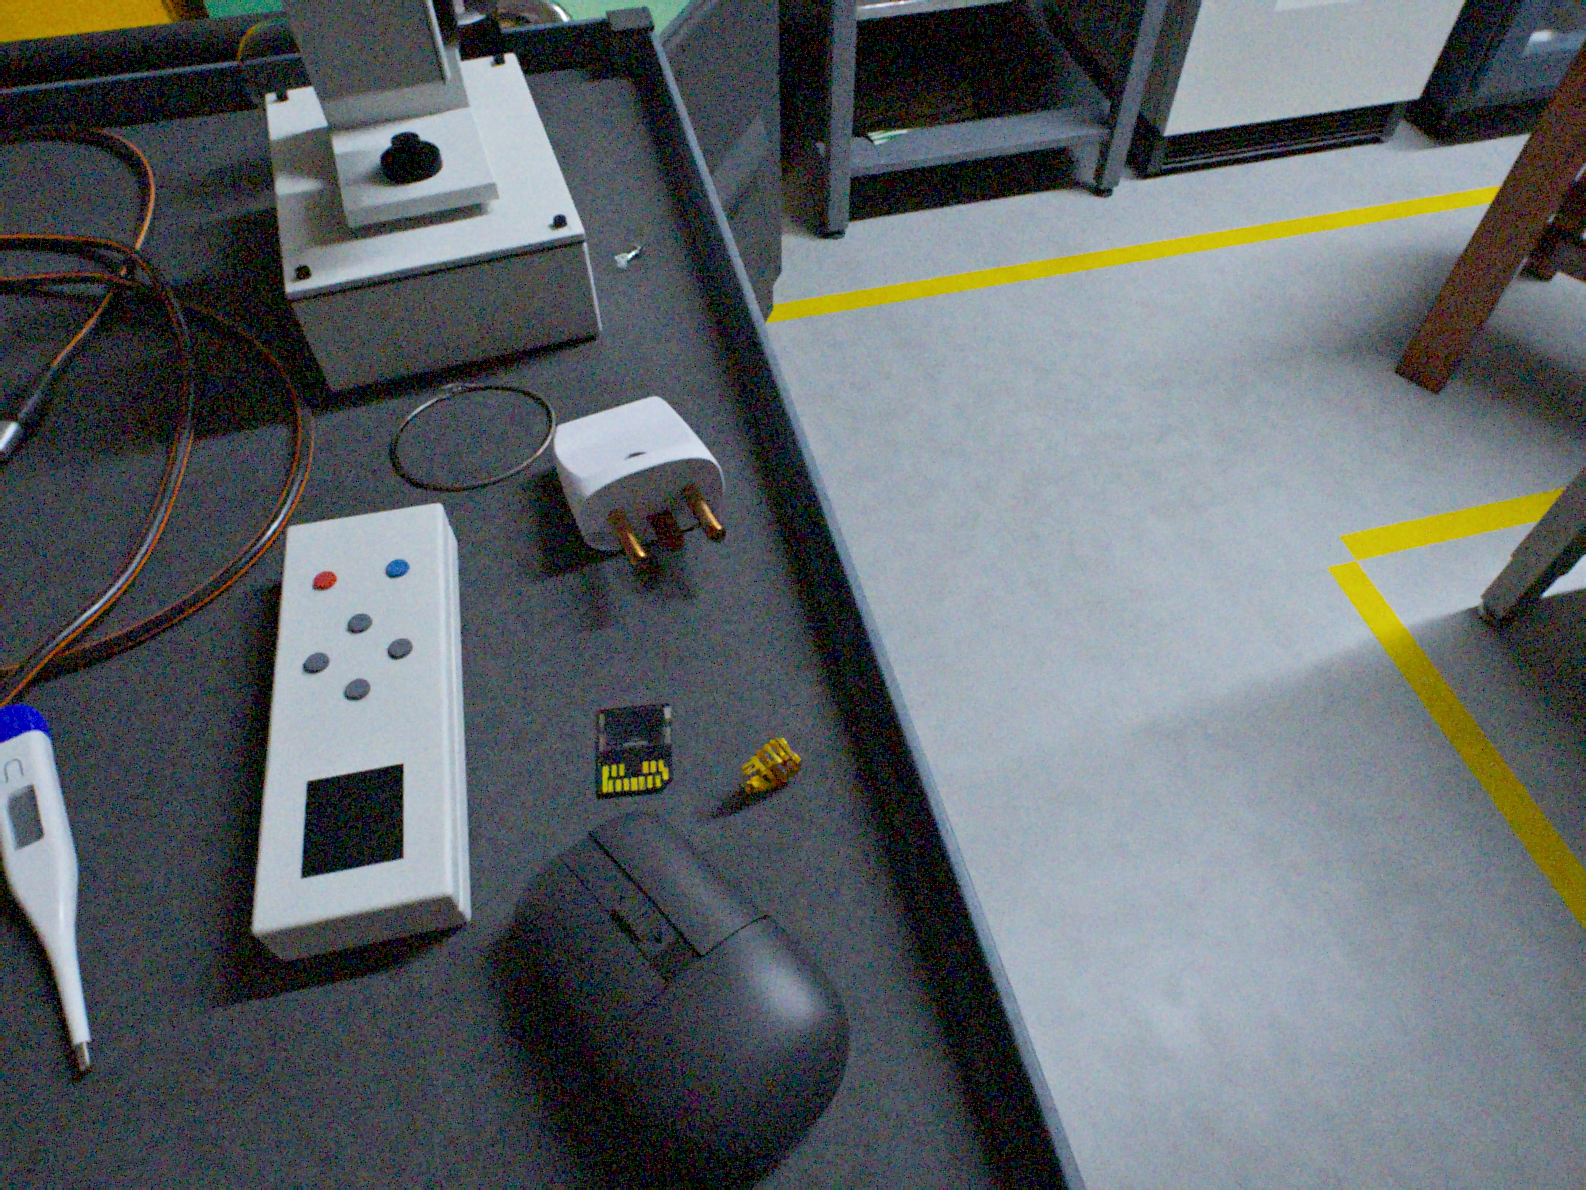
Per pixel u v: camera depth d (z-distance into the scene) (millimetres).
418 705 331
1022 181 2177
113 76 567
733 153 1519
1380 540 1600
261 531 397
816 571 394
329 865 299
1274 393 1795
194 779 342
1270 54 1990
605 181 545
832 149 1908
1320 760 1379
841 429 1748
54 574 392
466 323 442
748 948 274
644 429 409
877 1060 290
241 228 522
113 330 476
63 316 482
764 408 447
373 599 356
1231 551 1589
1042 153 2239
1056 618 1517
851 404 1783
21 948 309
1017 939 1240
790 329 1900
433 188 425
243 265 504
